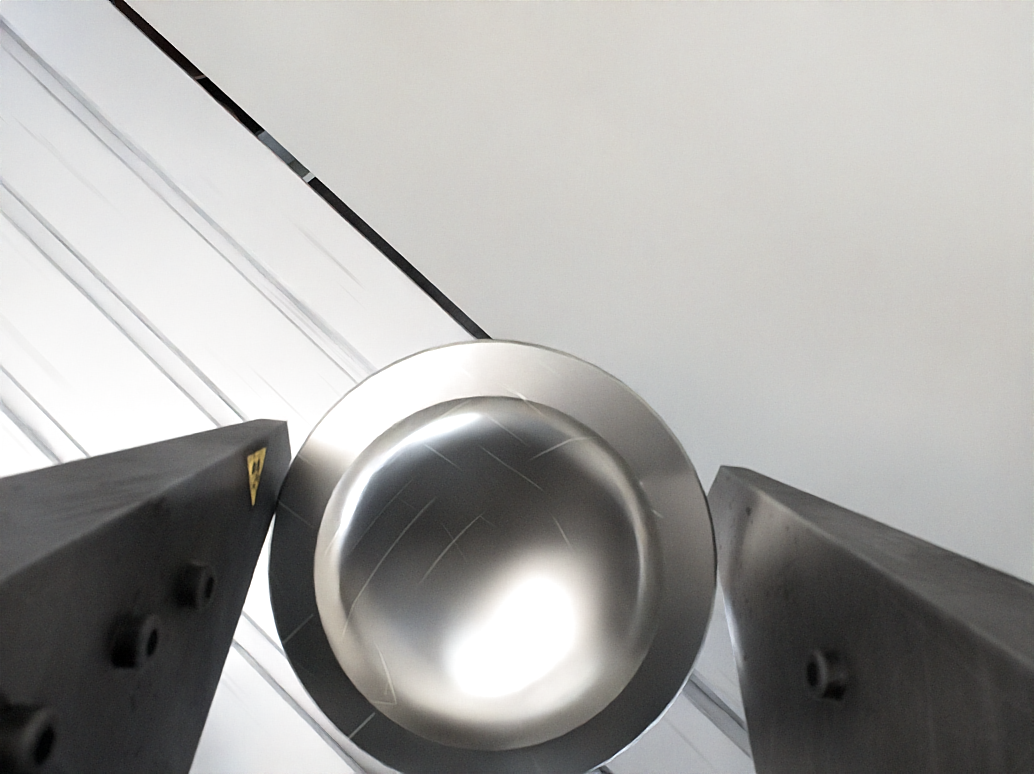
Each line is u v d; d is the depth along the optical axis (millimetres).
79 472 95
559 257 254
